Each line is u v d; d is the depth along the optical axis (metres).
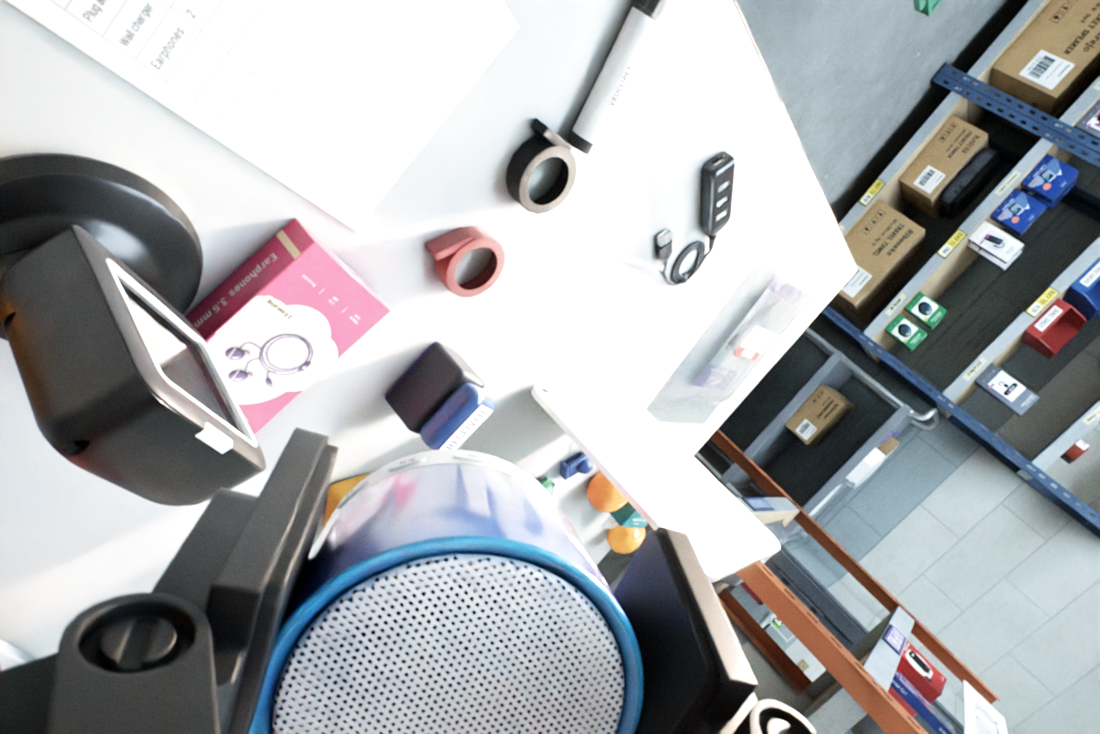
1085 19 2.337
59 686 0.055
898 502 2.896
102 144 0.267
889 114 2.520
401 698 0.094
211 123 0.285
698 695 0.093
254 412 0.383
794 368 3.165
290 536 0.080
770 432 2.744
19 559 0.381
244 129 0.296
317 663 0.090
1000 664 2.665
